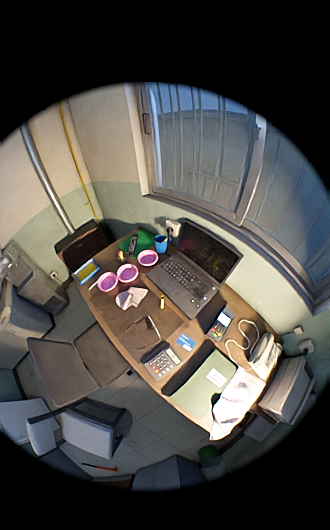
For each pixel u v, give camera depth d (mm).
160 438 610
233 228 440
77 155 614
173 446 517
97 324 889
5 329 679
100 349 797
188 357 474
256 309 516
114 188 800
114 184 758
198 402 340
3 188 297
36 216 790
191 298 590
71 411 543
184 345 503
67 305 1521
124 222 1115
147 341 530
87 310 1459
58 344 644
